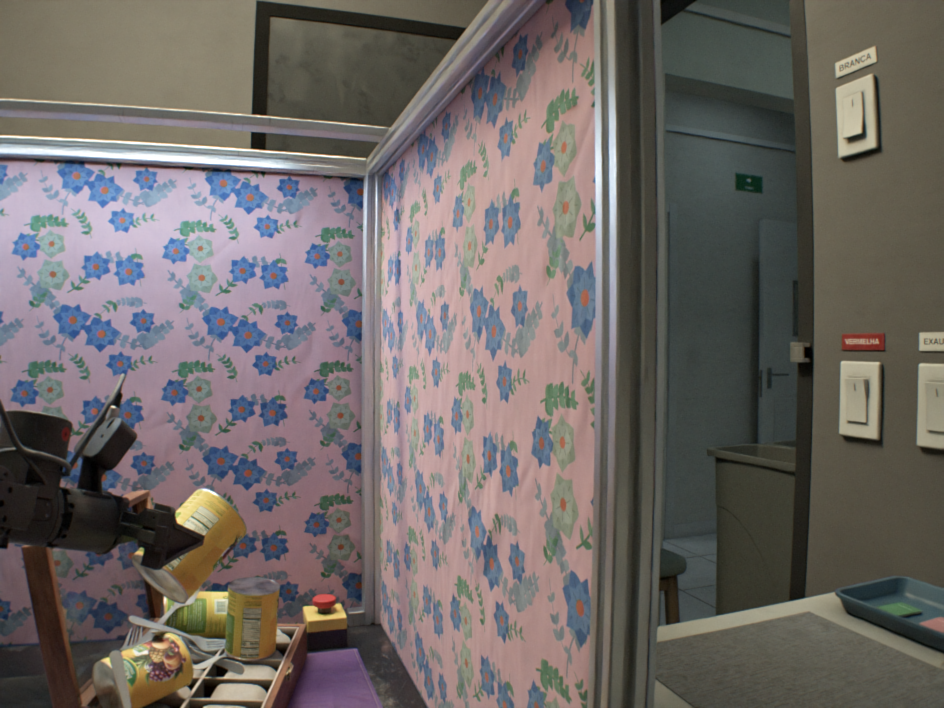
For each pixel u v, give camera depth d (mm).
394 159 1159
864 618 786
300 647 1074
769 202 4650
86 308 1143
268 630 1007
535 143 633
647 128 448
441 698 907
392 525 1183
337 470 1284
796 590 1124
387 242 1230
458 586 840
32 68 1952
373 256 1280
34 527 580
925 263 907
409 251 1078
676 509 4415
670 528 4388
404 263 1108
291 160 1230
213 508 751
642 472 449
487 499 747
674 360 4383
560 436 583
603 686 450
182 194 1192
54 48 1971
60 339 1130
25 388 1112
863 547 1000
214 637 1057
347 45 1704
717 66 2755
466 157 820
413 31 1754
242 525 771
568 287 571
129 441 666
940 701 581
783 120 4695
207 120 1040
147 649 853
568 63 569
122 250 1161
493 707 724
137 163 1163
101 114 991
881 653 693
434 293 945
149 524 642
